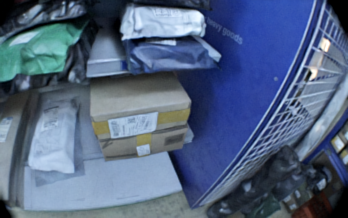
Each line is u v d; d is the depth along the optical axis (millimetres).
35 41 195
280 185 667
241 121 478
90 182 841
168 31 316
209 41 564
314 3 182
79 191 783
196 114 745
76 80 273
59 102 602
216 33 517
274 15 291
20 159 408
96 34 445
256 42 370
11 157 355
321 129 611
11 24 186
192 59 341
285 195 644
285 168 514
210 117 641
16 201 296
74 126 564
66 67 268
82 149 560
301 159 752
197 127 752
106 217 846
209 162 687
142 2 280
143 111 438
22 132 468
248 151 501
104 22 567
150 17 292
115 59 356
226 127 553
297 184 582
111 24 548
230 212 782
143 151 544
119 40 433
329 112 562
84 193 783
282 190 652
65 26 243
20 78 231
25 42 185
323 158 962
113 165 951
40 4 209
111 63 363
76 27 279
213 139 639
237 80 470
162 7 307
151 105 441
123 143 493
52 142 463
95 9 593
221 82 545
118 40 433
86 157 562
